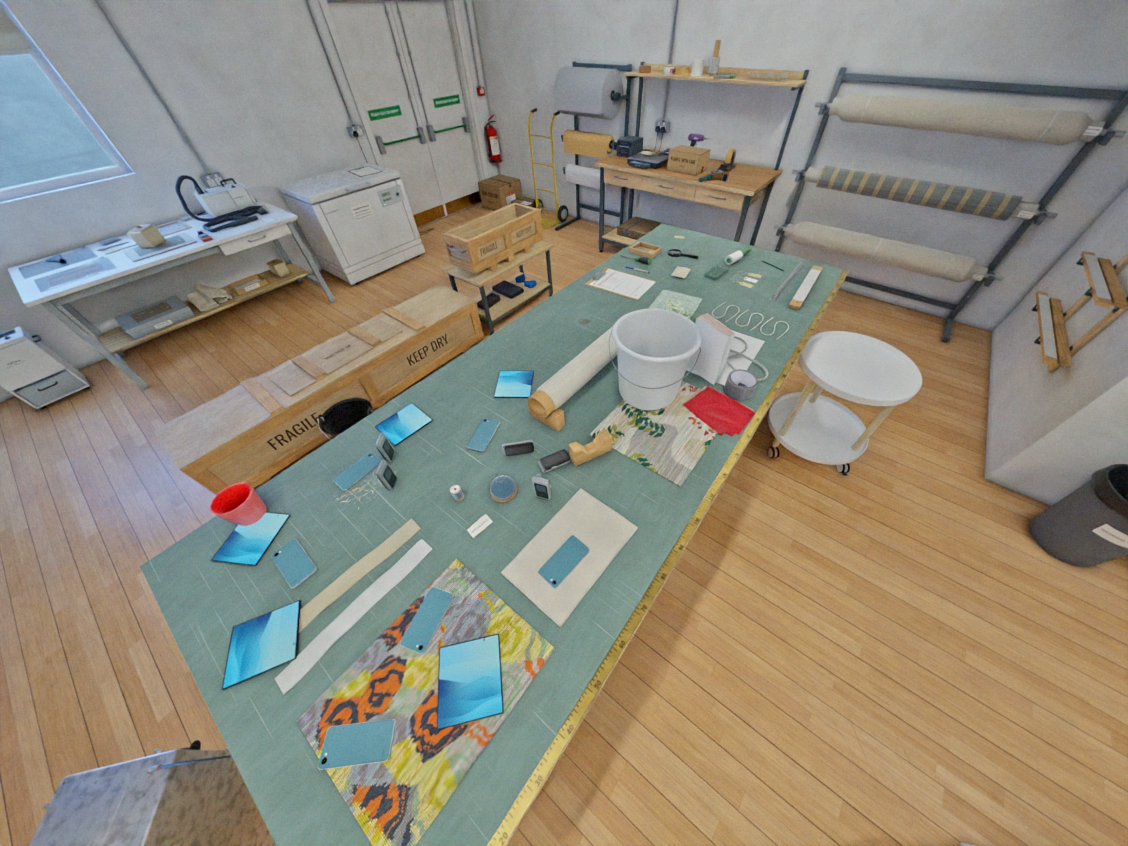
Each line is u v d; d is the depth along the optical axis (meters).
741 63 3.132
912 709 1.495
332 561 1.037
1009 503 2.097
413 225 4.117
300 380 2.298
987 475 2.197
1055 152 2.442
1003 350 2.813
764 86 3.132
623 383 1.358
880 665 1.598
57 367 2.730
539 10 3.818
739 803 1.329
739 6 2.933
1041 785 1.336
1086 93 2.225
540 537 1.072
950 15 2.373
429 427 1.365
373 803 0.713
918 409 2.594
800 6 2.740
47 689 1.588
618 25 3.491
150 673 1.625
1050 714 1.471
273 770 0.749
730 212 3.884
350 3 3.470
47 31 2.335
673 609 1.767
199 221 3.098
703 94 3.419
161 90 2.793
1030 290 2.895
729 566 1.896
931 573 1.850
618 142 3.716
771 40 2.940
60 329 2.911
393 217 3.912
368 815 0.702
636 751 1.430
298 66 3.321
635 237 4.095
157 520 2.128
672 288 1.999
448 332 2.879
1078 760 1.377
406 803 0.713
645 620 1.737
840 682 1.561
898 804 1.316
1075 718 1.460
